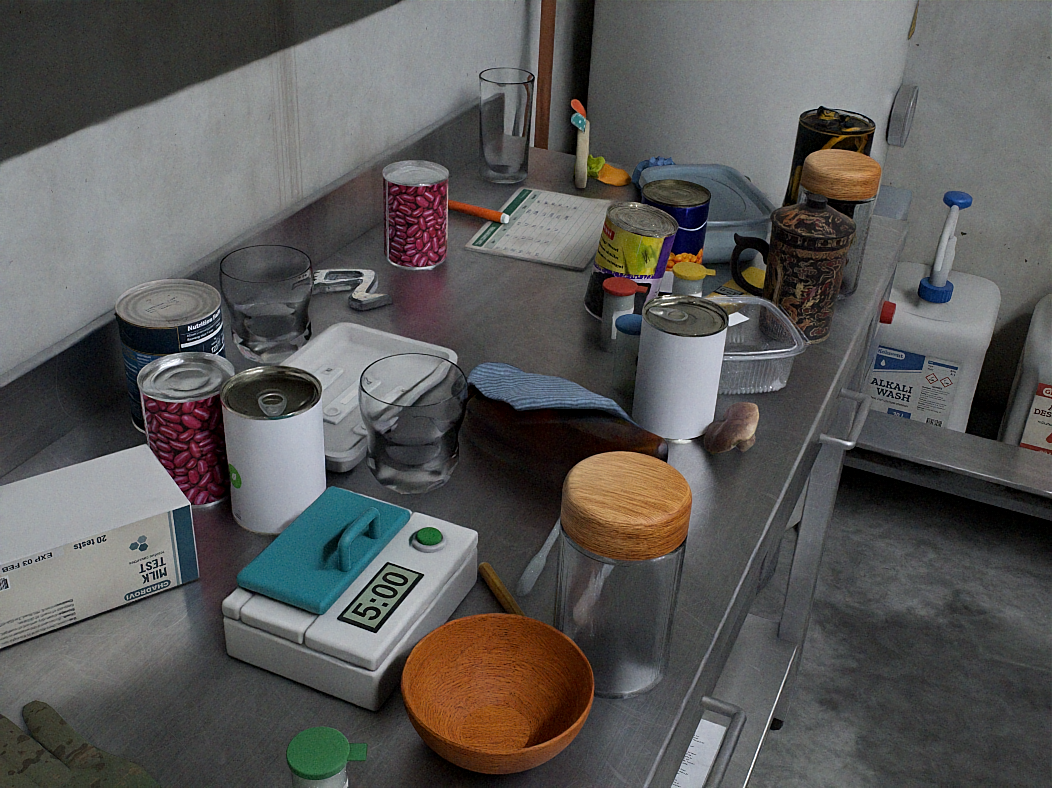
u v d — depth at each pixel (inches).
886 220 61.26
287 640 31.05
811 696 81.16
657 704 31.62
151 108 41.76
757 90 66.31
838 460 66.99
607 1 70.16
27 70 36.27
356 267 53.58
